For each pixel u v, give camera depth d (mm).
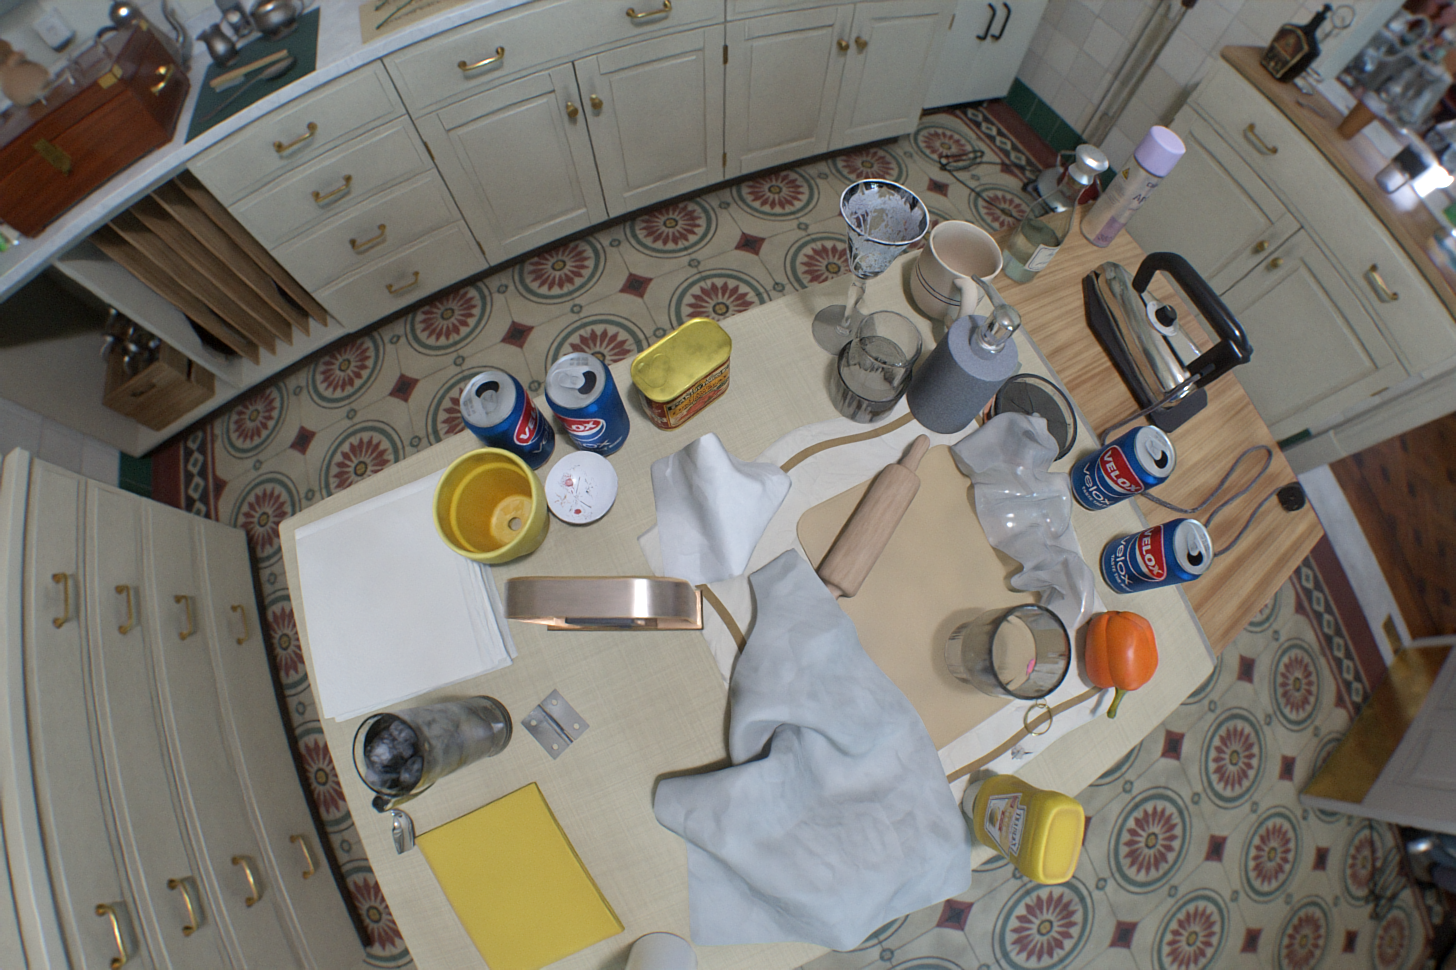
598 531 538
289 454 1419
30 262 648
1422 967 817
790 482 553
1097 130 1716
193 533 1012
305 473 1400
